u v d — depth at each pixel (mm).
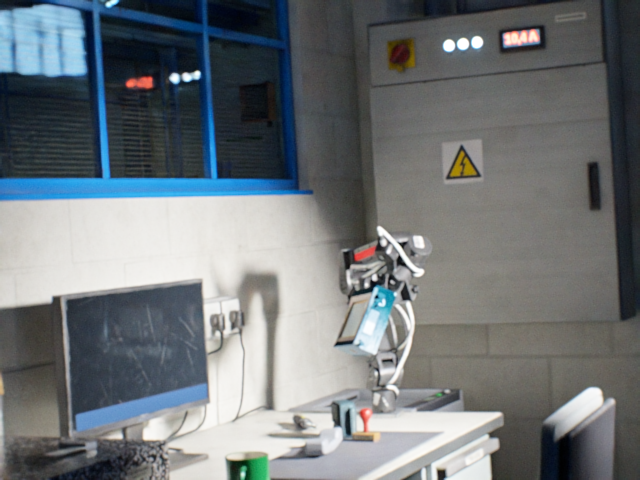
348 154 4243
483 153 3951
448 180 4002
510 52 3895
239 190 3656
